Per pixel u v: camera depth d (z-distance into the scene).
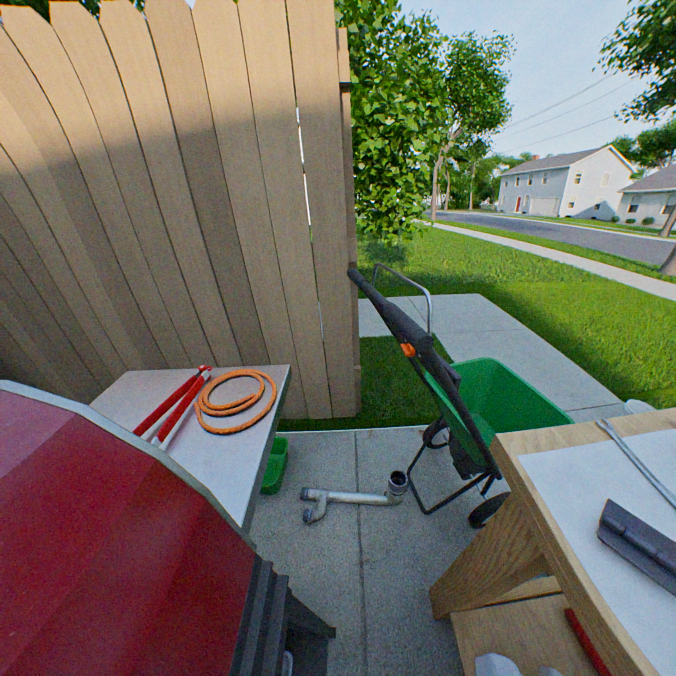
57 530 0.076
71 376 1.263
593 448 0.283
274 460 1.226
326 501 1.003
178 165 0.755
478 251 5.705
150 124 0.683
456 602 0.495
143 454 0.117
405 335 0.342
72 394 1.350
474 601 0.446
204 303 1.034
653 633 0.145
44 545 0.071
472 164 42.929
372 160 2.420
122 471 0.105
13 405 0.092
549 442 0.303
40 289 0.976
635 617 0.151
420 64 3.119
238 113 0.685
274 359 1.196
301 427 1.389
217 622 0.132
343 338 1.135
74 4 0.532
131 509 0.100
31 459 0.081
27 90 0.613
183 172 0.768
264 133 0.715
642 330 2.079
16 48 0.573
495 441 0.327
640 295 2.906
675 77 9.493
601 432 0.303
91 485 0.092
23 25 0.553
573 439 0.301
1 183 0.743
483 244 6.714
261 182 0.797
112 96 0.630
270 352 1.174
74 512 0.082
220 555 0.150
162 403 0.368
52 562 0.070
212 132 0.713
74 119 0.655
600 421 0.319
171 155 0.737
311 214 0.856
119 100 0.637
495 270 4.096
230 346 1.153
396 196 2.537
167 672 0.091
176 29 0.563
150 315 1.058
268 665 0.181
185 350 1.160
